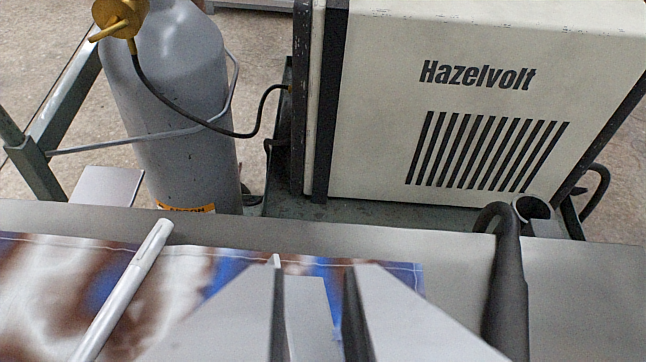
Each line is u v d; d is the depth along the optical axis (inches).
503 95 22.64
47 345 14.02
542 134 24.52
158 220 16.47
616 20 20.33
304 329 14.18
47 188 24.29
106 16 20.84
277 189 30.33
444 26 19.91
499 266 15.97
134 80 24.98
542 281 16.56
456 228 29.31
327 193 28.91
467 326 15.31
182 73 25.21
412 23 19.87
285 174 31.17
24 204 17.16
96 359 13.85
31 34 78.51
